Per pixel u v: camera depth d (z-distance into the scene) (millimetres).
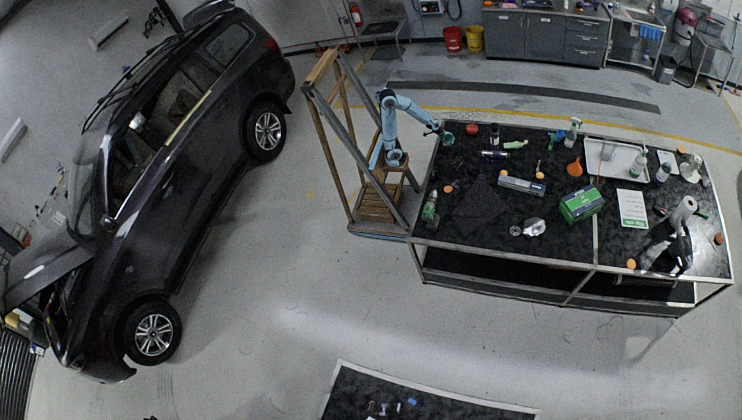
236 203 3817
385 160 2183
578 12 3019
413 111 1858
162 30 5648
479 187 2019
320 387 2269
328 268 2923
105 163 2036
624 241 1512
